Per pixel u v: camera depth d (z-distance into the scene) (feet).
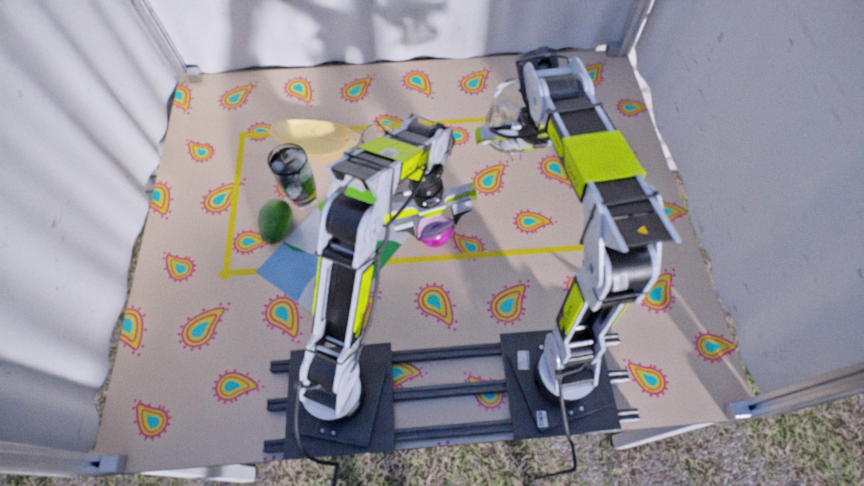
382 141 2.313
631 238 1.583
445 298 3.223
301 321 3.154
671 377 2.981
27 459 2.250
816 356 2.482
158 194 3.608
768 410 2.652
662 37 3.761
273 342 3.091
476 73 4.162
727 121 3.056
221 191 3.618
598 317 2.330
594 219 1.703
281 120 3.804
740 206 2.971
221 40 3.925
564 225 3.474
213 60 4.072
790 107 2.513
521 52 4.558
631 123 3.902
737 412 2.801
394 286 3.263
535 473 4.838
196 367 3.020
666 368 3.006
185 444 2.816
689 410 2.892
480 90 4.072
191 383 2.975
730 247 3.102
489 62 4.222
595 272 1.768
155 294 3.244
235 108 3.991
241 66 4.187
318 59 4.187
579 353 2.440
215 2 3.646
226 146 3.811
